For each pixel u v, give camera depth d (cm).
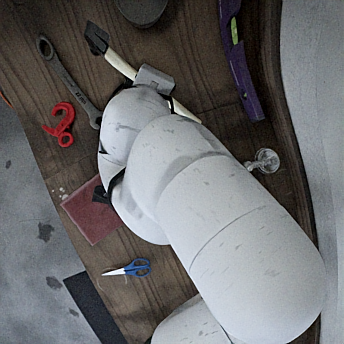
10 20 42.1
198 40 43.2
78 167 54.7
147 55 44.1
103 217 59.6
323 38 28.9
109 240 62.2
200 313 20.6
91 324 180.0
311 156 43.9
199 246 13.0
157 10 41.1
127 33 42.5
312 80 34.8
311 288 10.0
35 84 45.6
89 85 46.4
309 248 10.8
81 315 177.1
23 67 44.4
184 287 67.9
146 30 42.4
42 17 41.8
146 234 21.1
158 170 15.2
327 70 29.1
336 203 37.9
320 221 51.4
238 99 48.4
